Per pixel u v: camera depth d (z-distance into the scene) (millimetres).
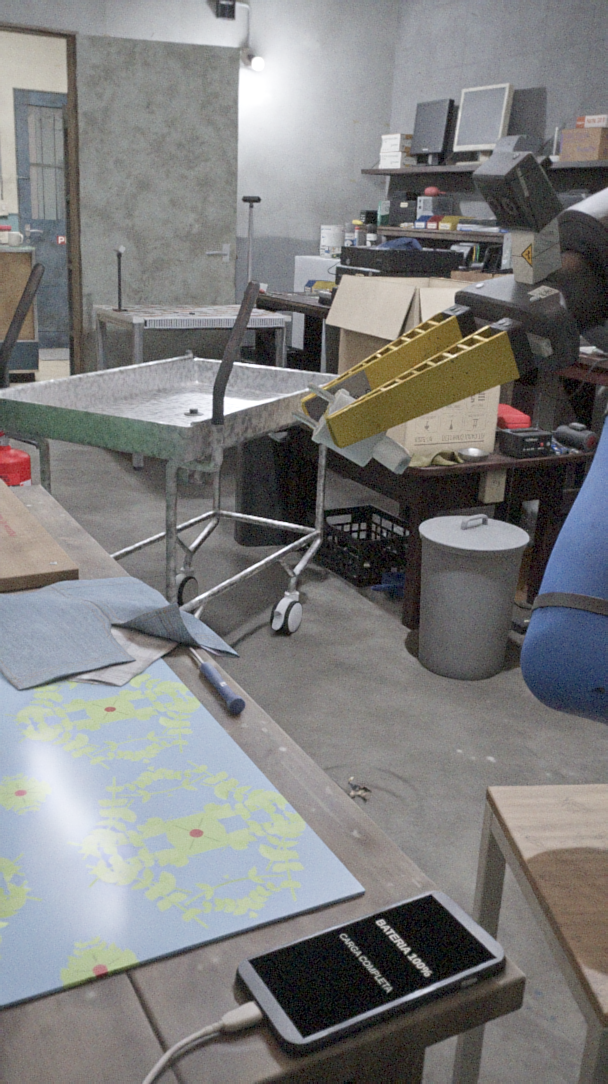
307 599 3335
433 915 625
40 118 8305
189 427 2194
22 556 1205
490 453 3096
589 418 3943
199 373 3220
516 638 3097
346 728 2500
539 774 2330
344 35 5797
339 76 5857
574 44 4694
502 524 2836
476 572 2672
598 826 1024
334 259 5737
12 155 8280
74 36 5144
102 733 836
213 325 4807
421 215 5523
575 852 980
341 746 2414
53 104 8314
